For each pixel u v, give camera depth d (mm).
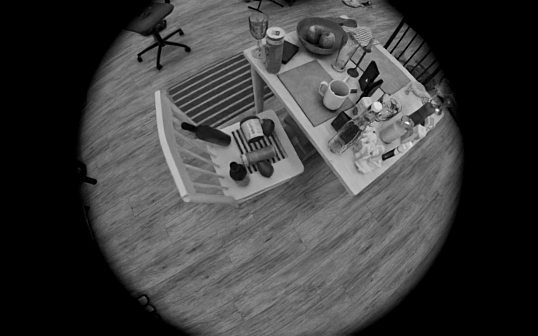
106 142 1392
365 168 610
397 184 1360
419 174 1393
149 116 1483
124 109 1501
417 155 1450
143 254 1133
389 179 1372
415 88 725
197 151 1394
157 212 1233
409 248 1200
